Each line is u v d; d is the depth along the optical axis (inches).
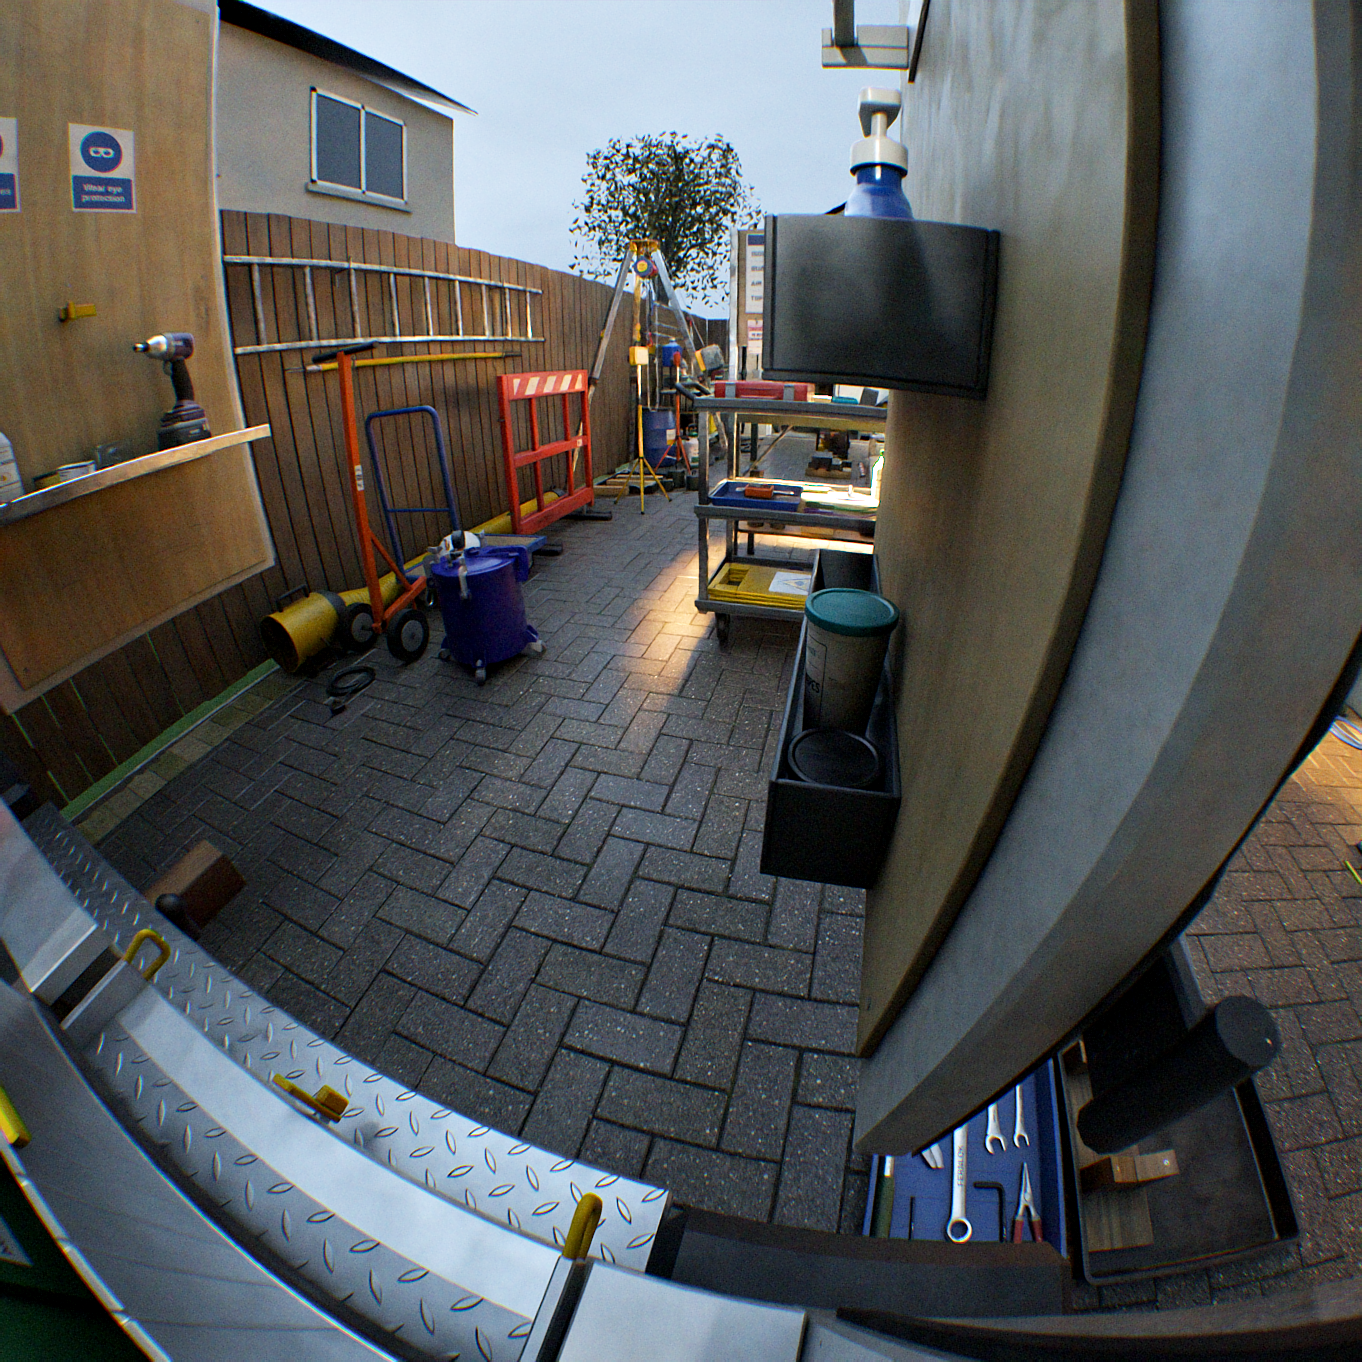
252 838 42.78
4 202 12.98
